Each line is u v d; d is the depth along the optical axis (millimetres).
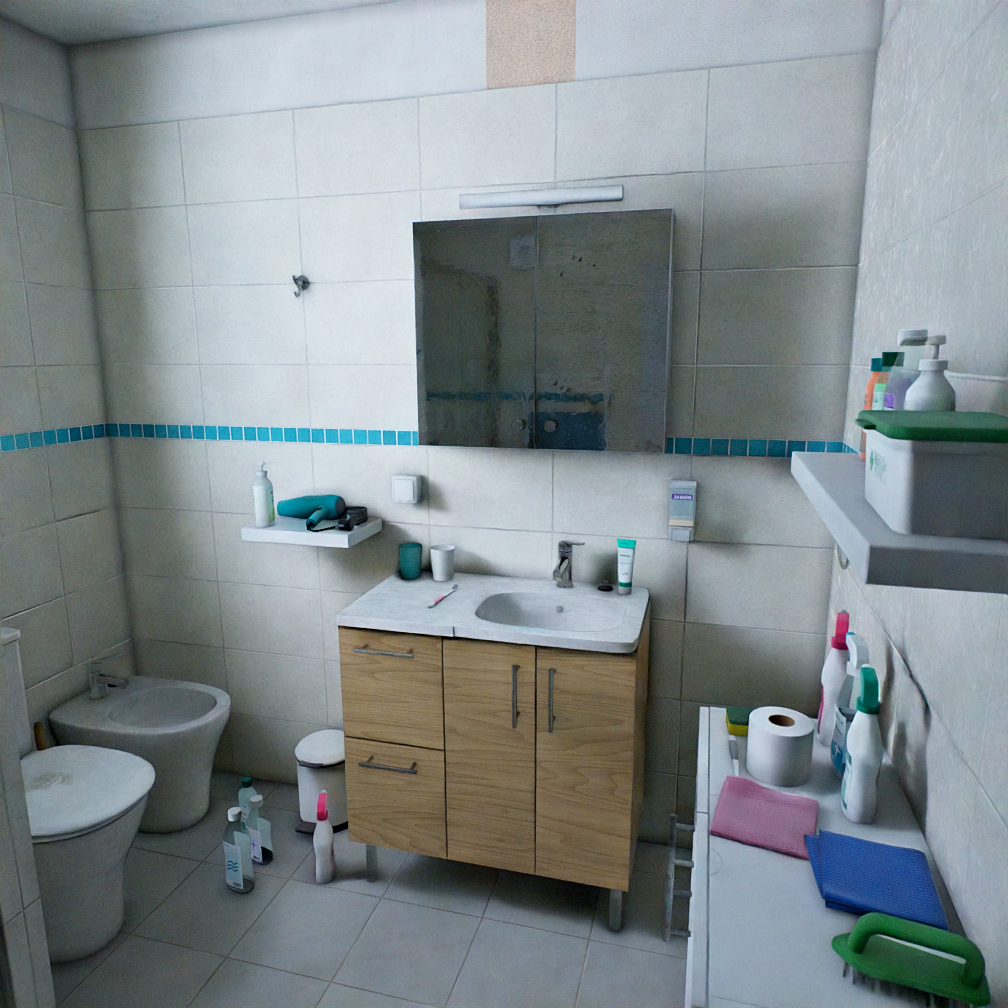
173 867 2254
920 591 1222
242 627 2611
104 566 2608
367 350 2288
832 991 867
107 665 2643
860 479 1064
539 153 2044
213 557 2586
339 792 2395
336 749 2393
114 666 2675
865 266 1803
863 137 1836
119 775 1948
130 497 2630
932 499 726
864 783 1163
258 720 2671
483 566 2325
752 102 1884
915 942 845
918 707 1202
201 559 2601
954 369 1107
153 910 2080
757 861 1088
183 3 2075
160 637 2716
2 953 1381
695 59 1907
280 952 1933
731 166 1925
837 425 1978
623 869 1910
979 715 944
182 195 2351
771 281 1953
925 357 1260
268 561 2530
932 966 857
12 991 1395
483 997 1796
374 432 2333
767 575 2101
